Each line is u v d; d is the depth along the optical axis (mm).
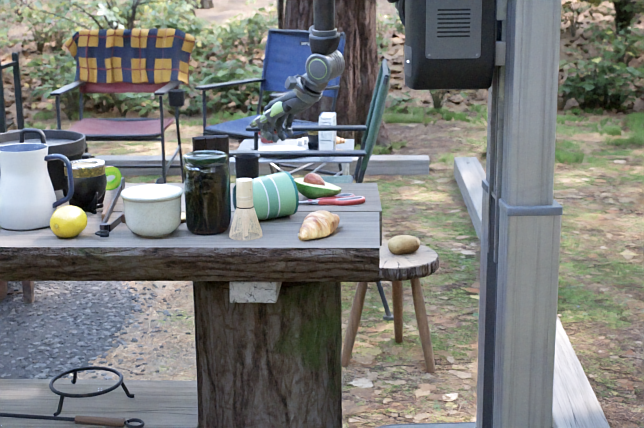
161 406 2299
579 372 3065
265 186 2044
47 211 2037
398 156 6295
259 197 2032
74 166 2120
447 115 8174
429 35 1909
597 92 8488
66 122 8313
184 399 2334
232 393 2096
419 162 6201
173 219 1956
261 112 8547
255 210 2033
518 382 2033
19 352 3509
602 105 8631
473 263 4438
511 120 1926
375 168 6224
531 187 1952
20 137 2255
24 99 9376
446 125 7953
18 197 2007
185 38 5729
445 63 1925
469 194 5288
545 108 1917
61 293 4116
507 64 1950
